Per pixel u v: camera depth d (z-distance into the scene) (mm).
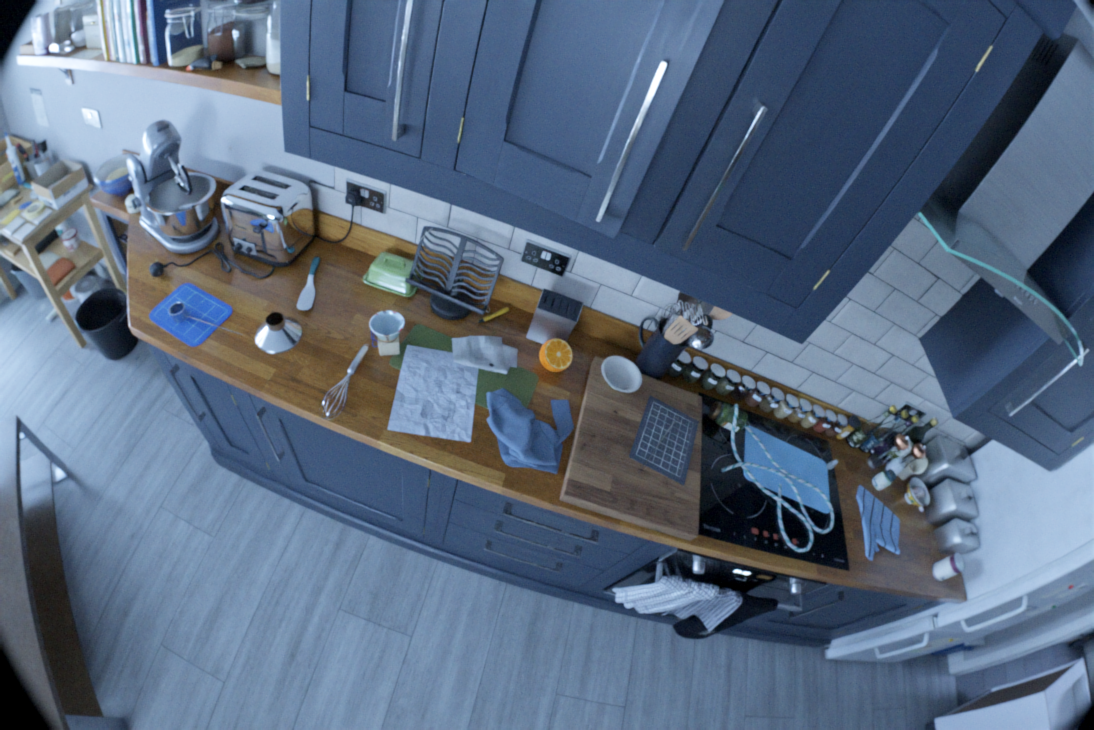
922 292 1121
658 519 1101
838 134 636
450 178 852
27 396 1381
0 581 682
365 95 755
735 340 1418
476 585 1722
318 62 706
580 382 1374
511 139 770
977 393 952
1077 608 1305
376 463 1235
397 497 1392
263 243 1209
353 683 1336
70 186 1295
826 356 1376
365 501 1504
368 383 1149
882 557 1271
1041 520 1066
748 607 1275
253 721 1115
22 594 712
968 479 1428
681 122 691
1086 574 884
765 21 545
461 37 651
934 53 490
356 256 1427
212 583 1360
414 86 725
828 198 722
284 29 659
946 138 575
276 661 1284
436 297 1375
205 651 1197
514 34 630
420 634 1532
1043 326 671
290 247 1257
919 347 1255
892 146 616
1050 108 508
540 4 593
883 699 1762
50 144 1295
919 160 618
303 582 1503
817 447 1504
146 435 1585
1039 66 503
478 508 1277
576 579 1598
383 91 747
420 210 1301
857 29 509
